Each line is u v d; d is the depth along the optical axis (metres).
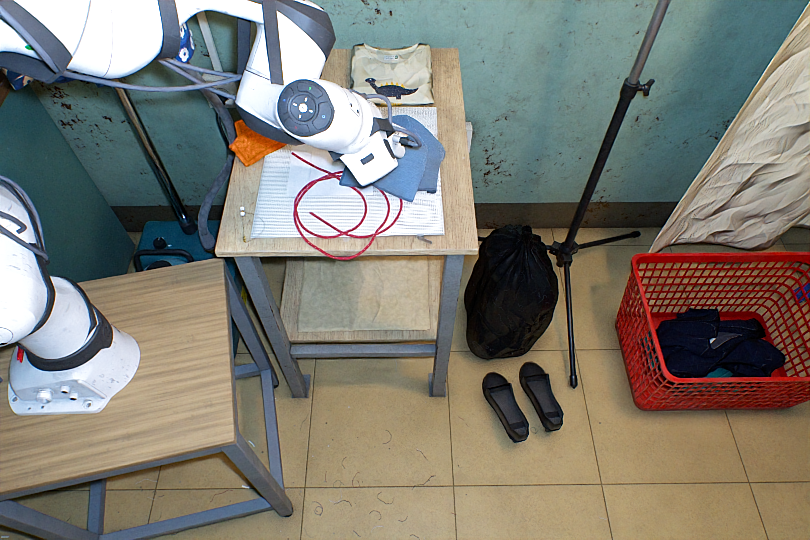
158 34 0.616
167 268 1.169
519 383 1.699
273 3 0.699
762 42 1.417
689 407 1.618
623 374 1.715
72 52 0.573
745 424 1.630
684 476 1.549
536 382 1.693
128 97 1.302
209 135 1.648
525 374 1.690
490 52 1.431
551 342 1.775
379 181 1.080
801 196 1.523
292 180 1.124
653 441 1.602
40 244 0.809
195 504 1.507
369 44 1.408
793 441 1.603
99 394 0.987
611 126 1.335
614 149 1.712
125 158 1.720
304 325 1.465
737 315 1.818
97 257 1.731
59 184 1.542
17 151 1.374
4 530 1.471
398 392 1.682
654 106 1.579
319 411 1.650
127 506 1.504
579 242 1.992
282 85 0.716
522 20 1.360
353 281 1.541
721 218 1.643
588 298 1.864
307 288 1.527
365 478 1.545
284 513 1.451
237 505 1.379
